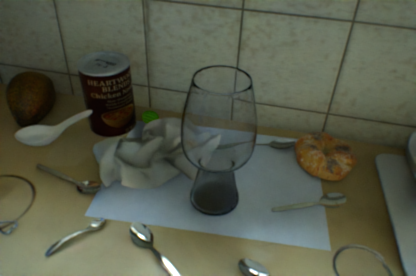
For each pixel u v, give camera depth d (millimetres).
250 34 547
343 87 560
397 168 525
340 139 605
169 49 593
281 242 438
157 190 499
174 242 434
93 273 399
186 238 439
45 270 400
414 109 554
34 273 397
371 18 495
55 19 611
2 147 562
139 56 613
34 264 405
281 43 544
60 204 476
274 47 550
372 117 578
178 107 654
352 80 551
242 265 406
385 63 525
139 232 441
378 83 544
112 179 508
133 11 570
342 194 497
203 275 402
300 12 512
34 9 609
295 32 530
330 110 588
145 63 618
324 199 494
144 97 659
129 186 487
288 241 440
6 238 431
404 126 573
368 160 565
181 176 522
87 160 545
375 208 487
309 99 585
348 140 604
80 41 624
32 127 581
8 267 401
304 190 508
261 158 559
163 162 530
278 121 622
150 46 598
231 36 556
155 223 455
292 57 552
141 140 552
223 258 419
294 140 598
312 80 566
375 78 541
